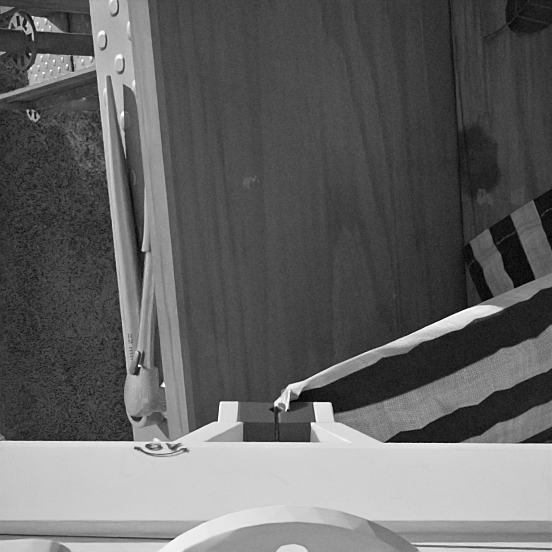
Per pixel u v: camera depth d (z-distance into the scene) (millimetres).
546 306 304
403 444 211
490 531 178
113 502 181
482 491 189
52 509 178
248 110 381
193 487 187
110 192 893
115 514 176
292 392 260
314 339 410
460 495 187
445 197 465
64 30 2826
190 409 369
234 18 374
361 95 423
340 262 419
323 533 147
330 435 236
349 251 422
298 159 400
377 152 432
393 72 437
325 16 407
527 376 298
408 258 449
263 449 205
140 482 189
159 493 185
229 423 241
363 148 425
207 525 151
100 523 174
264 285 390
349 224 421
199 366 370
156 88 354
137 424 873
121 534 174
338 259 418
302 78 399
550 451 208
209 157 369
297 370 404
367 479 193
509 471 198
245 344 385
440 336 285
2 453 199
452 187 468
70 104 3146
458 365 284
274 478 192
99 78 879
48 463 195
